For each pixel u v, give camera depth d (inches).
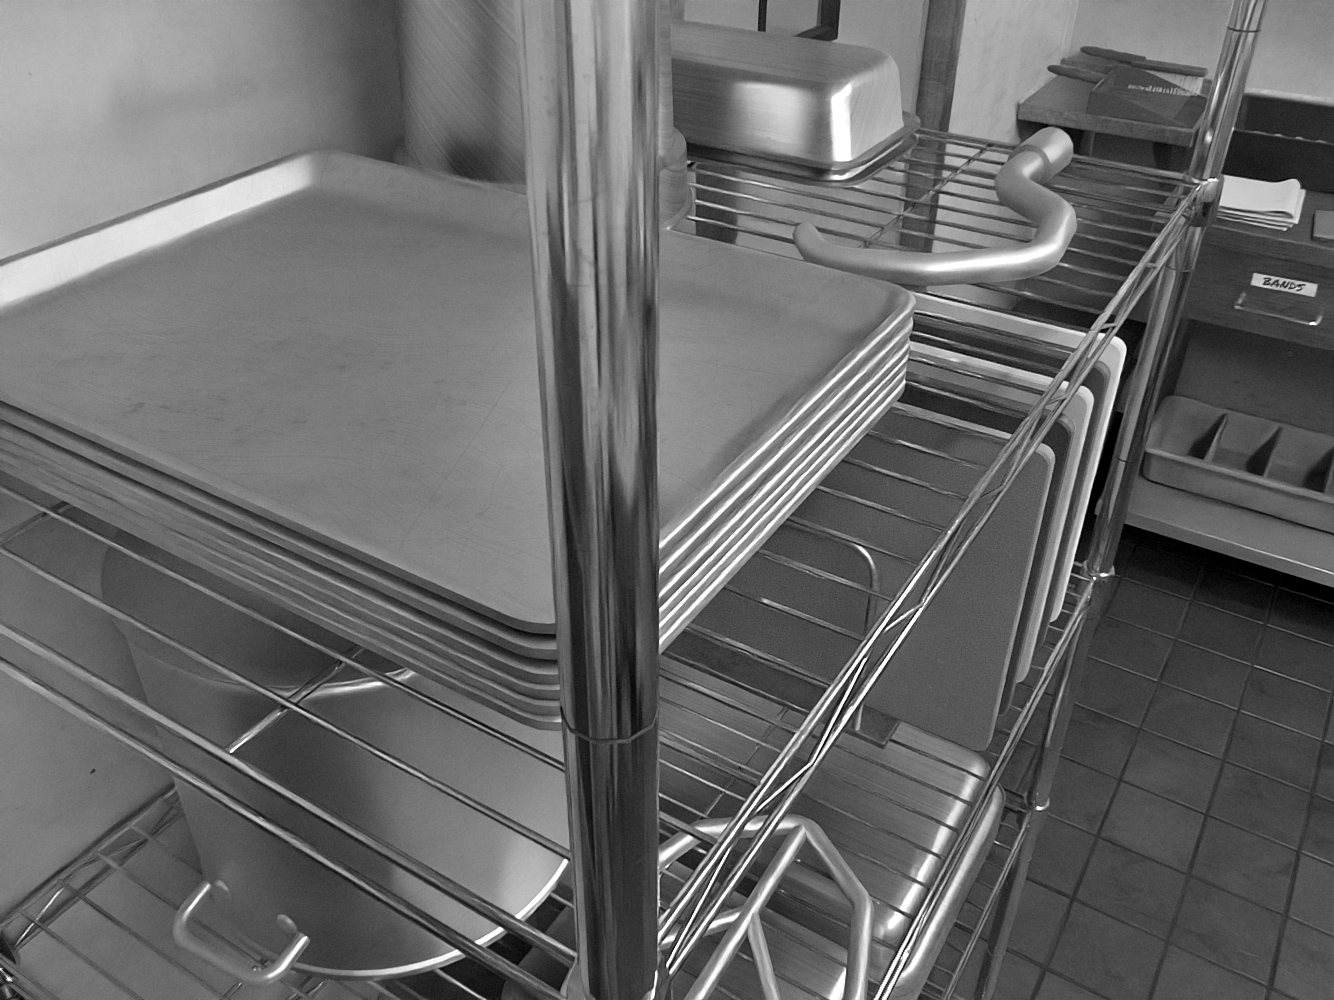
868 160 37.96
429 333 24.96
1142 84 103.80
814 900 47.05
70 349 24.29
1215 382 115.24
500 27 30.34
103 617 35.09
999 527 34.60
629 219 8.52
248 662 26.85
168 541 20.37
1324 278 84.36
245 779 28.62
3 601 32.06
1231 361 113.44
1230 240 85.92
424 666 17.80
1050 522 35.92
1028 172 36.21
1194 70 101.33
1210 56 101.82
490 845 31.79
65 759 35.49
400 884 30.85
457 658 17.16
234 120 33.70
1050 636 101.78
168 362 23.83
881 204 84.58
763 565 40.53
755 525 20.30
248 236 29.38
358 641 18.47
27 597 32.66
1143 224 111.65
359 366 23.72
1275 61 99.40
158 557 29.91
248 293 26.59
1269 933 77.42
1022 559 34.71
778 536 39.50
